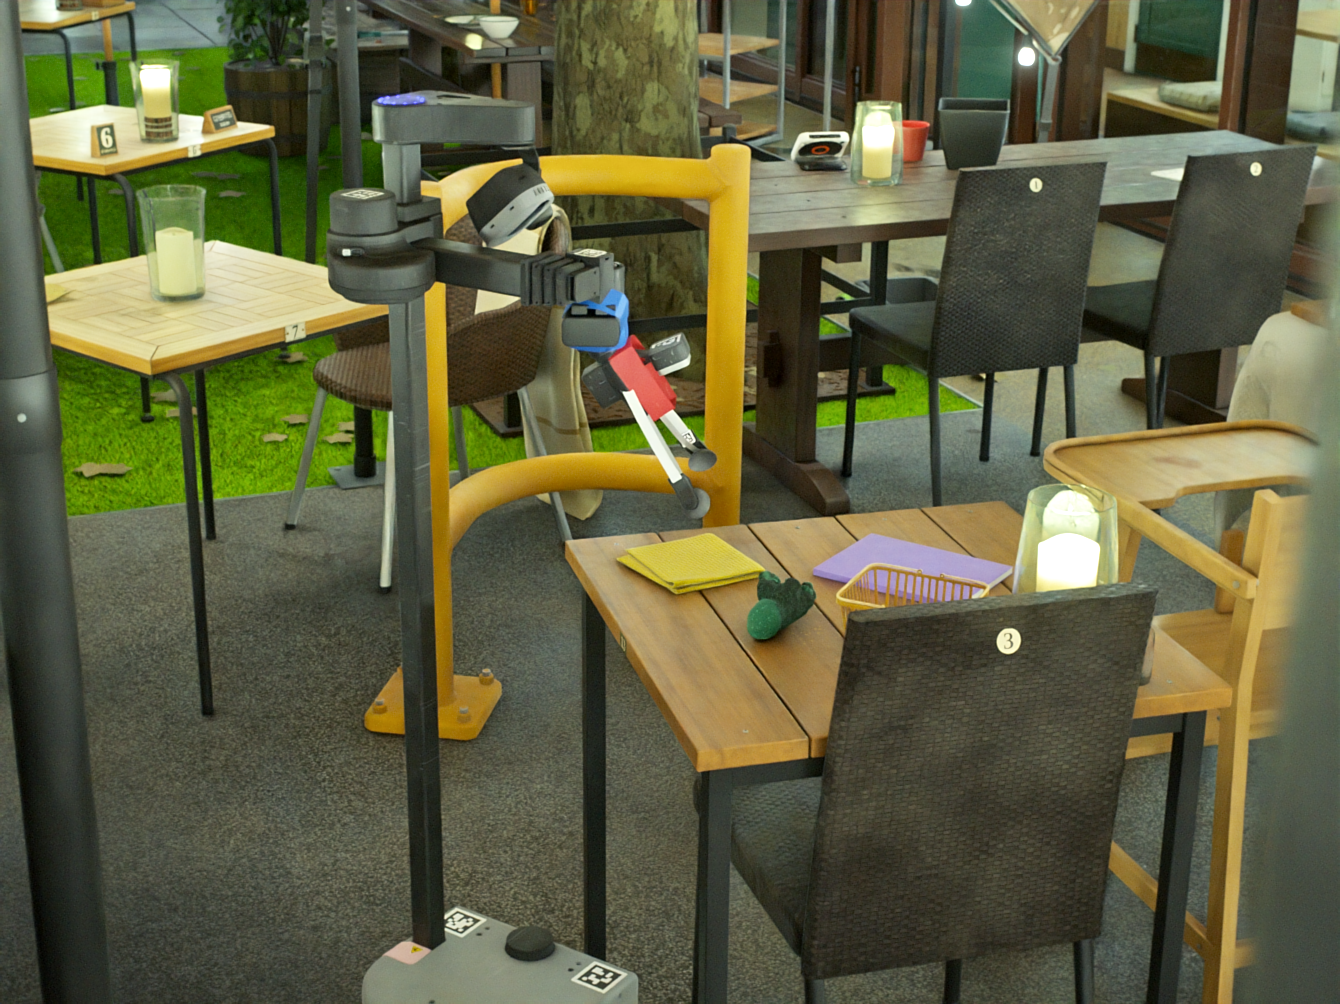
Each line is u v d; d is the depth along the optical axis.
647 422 2.650
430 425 3.963
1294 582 0.157
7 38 1.955
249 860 3.655
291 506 5.147
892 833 2.531
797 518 5.267
